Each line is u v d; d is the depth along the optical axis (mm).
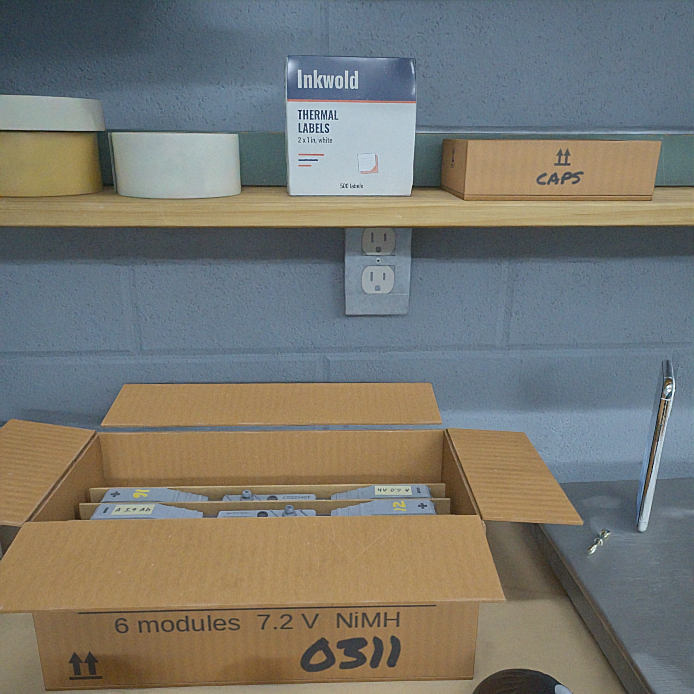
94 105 499
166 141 473
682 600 481
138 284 668
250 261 669
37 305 668
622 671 459
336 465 582
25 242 647
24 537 411
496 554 622
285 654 466
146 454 572
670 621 460
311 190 514
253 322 691
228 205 472
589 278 702
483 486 479
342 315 695
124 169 491
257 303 684
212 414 580
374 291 638
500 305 706
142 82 607
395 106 502
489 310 706
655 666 422
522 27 616
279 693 467
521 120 643
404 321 703
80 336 682
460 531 421
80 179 504
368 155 511
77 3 583
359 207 478
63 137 487
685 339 733
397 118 505
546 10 612
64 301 669
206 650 462
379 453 580
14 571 386
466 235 677
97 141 529
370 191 520
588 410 754
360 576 385
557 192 501
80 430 556
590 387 744
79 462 519
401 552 403
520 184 498
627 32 624
